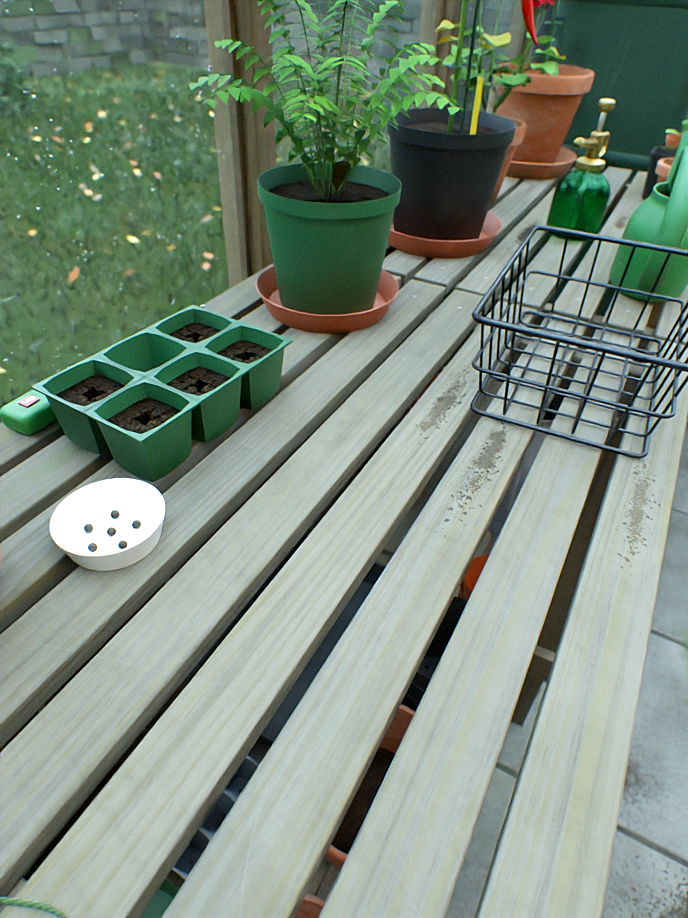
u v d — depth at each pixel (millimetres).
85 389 494
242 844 280
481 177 787
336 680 346
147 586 399
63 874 269
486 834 1012
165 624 371
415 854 279
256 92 526
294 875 272
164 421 463
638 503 468
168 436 453
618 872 975
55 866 271
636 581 409
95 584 392
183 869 726
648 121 1250
